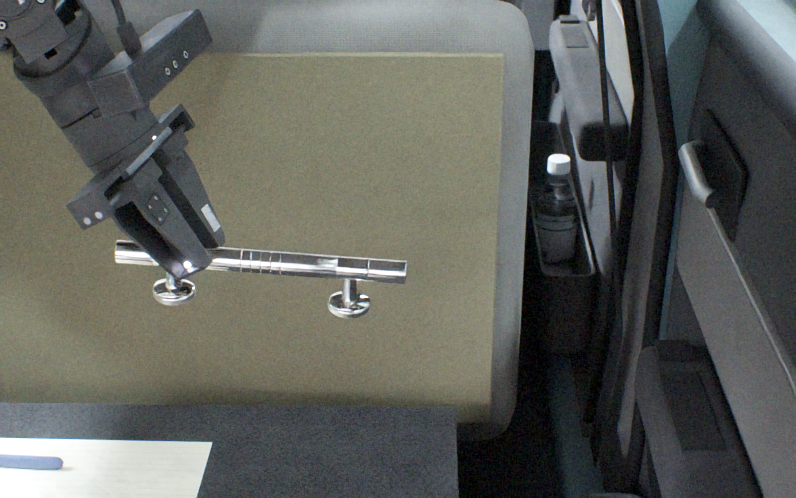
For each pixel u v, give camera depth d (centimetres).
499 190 104.7
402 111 100.0
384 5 101.2
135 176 72.3
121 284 110.5
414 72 98.1
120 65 67.5
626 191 124.7
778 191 77.0
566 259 166.7
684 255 100.8
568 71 152.9
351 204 104.9
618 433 129.5
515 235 108.0
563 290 149.6
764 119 81.7
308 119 100.8
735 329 83.5
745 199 83.6
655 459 86.1
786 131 77.0
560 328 152.4
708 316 91.8
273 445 105.2
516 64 98.8
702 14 93.8
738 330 82.6
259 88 99.5
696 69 99.5
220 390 116.5
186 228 76.4
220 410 110.2
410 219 105.5
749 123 84.9
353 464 102.6
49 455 104.3
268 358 114.2
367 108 100.0
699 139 97.7
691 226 98.1
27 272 110.3
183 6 101.9
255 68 98.6
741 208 84.2
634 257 124.6
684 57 99.0
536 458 146.3
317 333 112.4
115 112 67.6
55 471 102.2
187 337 113.3
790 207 74.4
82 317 112.7
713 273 90.2
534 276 159.9
